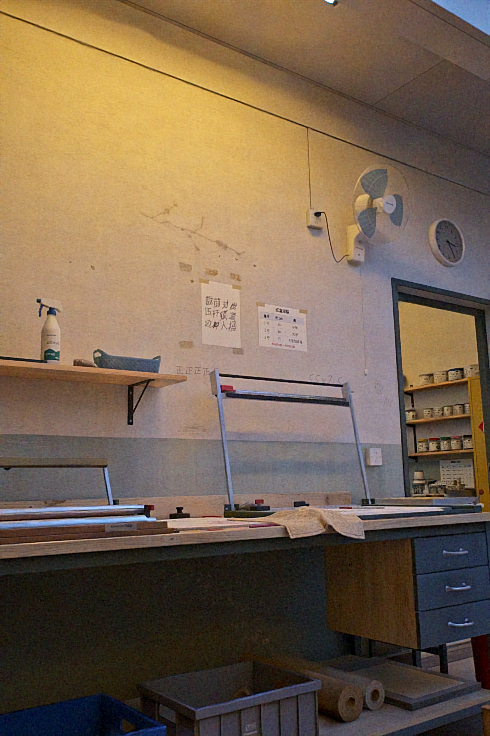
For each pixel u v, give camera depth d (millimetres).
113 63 2991
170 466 2835
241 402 3101
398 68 3603
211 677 2295
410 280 3945
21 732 1958
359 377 3572
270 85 3535
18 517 1754
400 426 3692
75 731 2046
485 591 2610
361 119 3920
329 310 3522
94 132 2880
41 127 2741
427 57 3516
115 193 2892
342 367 3511
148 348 2864
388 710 2388
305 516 2179
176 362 2933
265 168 3420
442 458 6355
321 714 2362
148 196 2986
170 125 3118
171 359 2921
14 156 2654
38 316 2607
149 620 2672
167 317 2943
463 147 4469
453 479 6224
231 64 3399
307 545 2148
